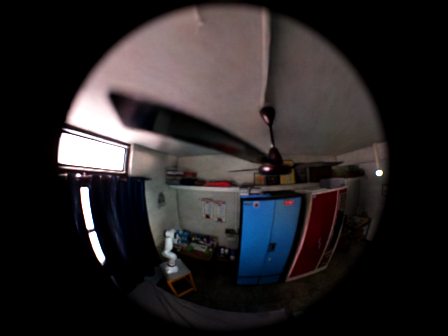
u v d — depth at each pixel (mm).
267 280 908
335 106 289
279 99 434
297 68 196
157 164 1496
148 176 1276
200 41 140
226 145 181
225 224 1813
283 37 92
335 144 852
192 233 1905
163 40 100
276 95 407
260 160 314
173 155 1954
